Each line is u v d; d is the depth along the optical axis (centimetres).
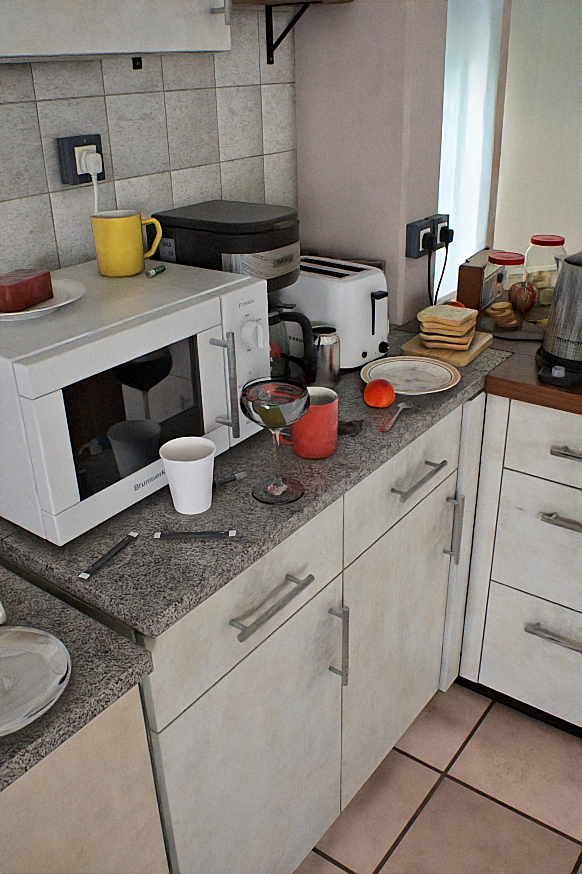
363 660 146.9
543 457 156.6
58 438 96.6
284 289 158.4
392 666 159.9
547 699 178.9
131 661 86.4
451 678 189.5
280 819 135.3
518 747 184.4
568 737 186.5
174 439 111.6
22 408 94.0
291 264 136.5
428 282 181.4
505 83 394.2
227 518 109.3
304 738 134.7
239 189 171.7
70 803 87.2
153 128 147.6
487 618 180.9
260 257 130.3
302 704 130.7
